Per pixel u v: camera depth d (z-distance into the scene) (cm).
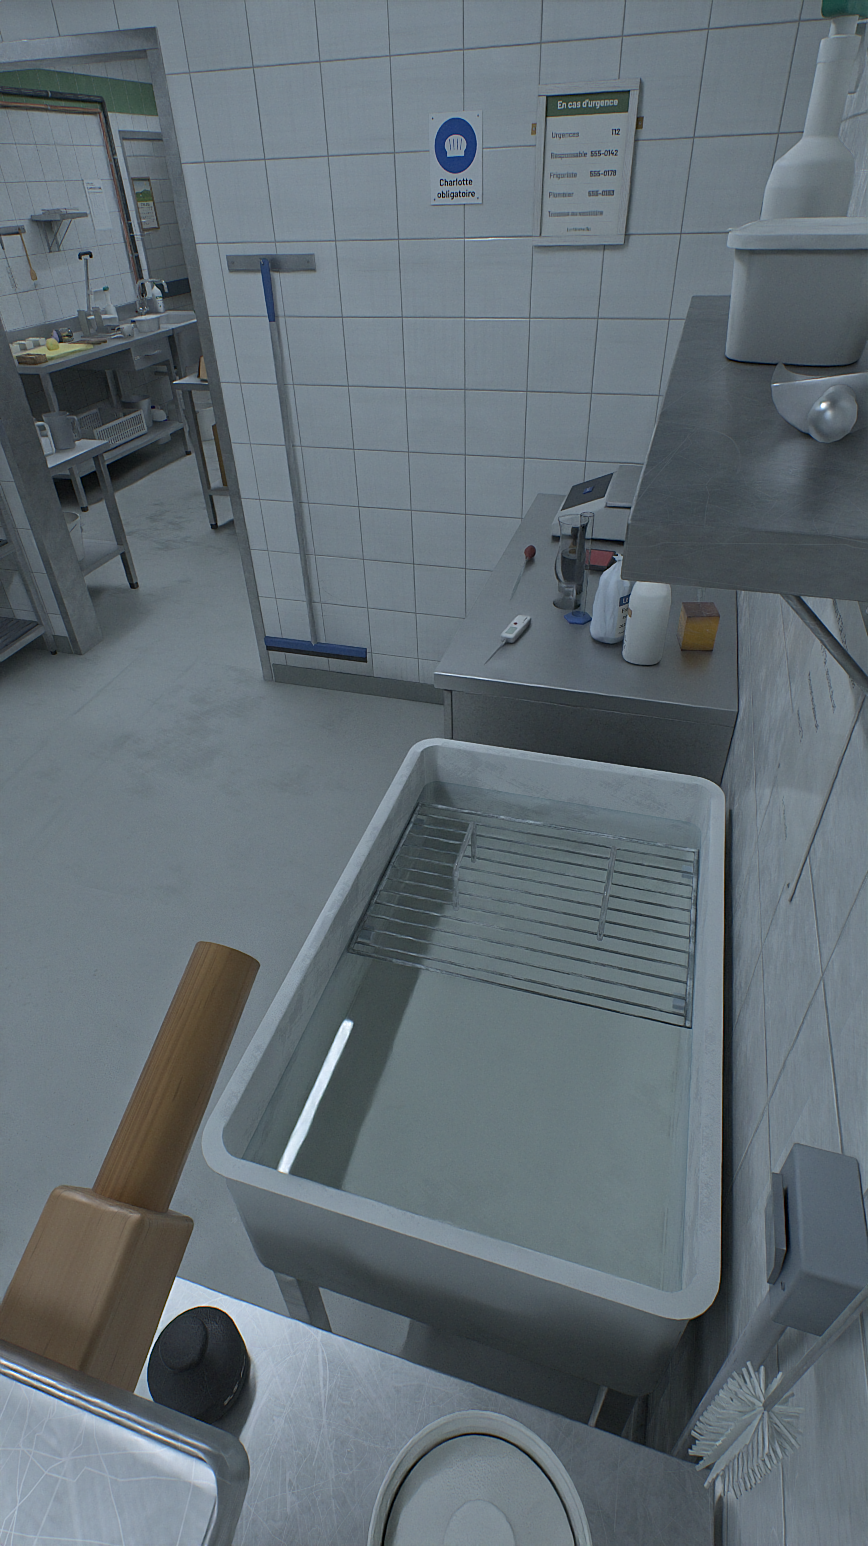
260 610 322.1
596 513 217.3
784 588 35.7
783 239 56.0
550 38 193.4
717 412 50.9
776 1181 51.3
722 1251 88.0
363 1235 89.3
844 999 59.0
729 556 35.6
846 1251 46.5
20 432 314.0
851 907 60.9
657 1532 68.1
